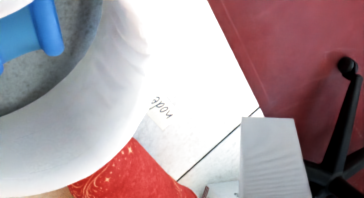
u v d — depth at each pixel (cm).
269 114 217.8
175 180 60.0
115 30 50.5
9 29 44.8
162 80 60.3
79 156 47.2
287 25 207.5
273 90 214.7
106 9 51.1
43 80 53.2
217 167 68.8
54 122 49.7
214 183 69.3
